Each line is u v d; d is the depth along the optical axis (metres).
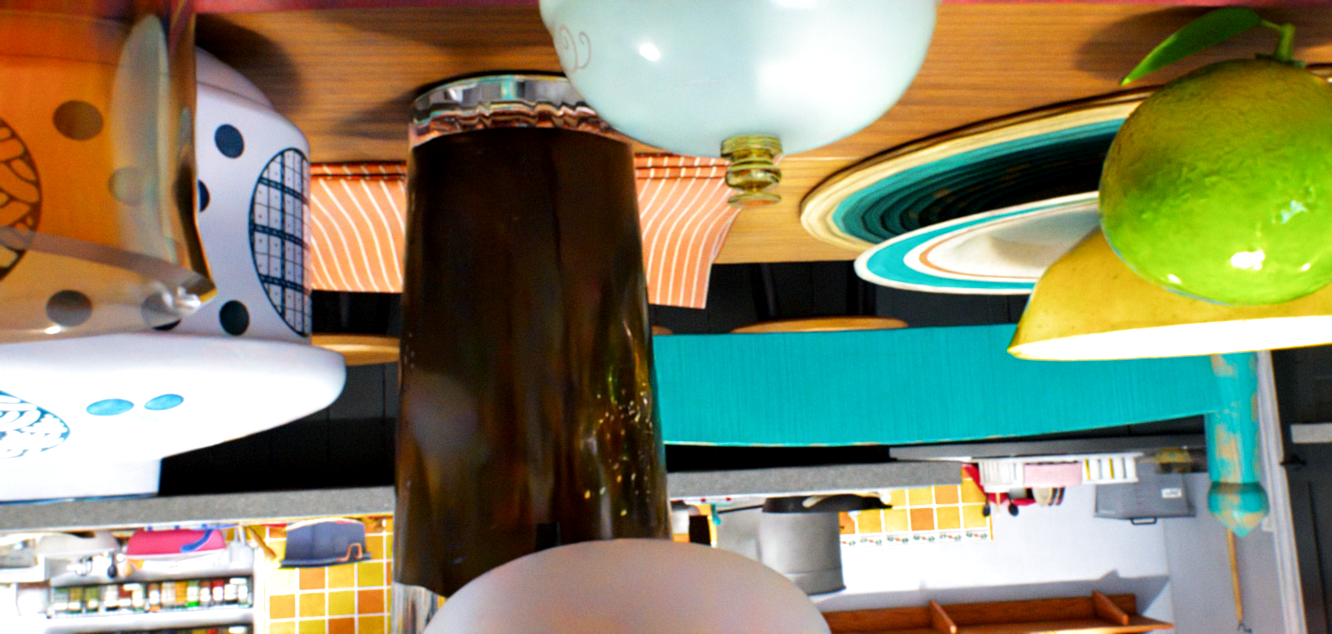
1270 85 0.255
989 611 4.819
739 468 2.201
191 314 0.224
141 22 0.247
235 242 0.235
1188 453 4.345
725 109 0.180
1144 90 0.325
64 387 0.203
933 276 0.520
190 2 0.232
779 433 0.679
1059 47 0.289
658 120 0.186
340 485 2.315
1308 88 0.254
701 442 0.669
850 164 0.400
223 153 0.235
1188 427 4.346
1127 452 4.415
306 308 0.261
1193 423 4.350
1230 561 4.401
